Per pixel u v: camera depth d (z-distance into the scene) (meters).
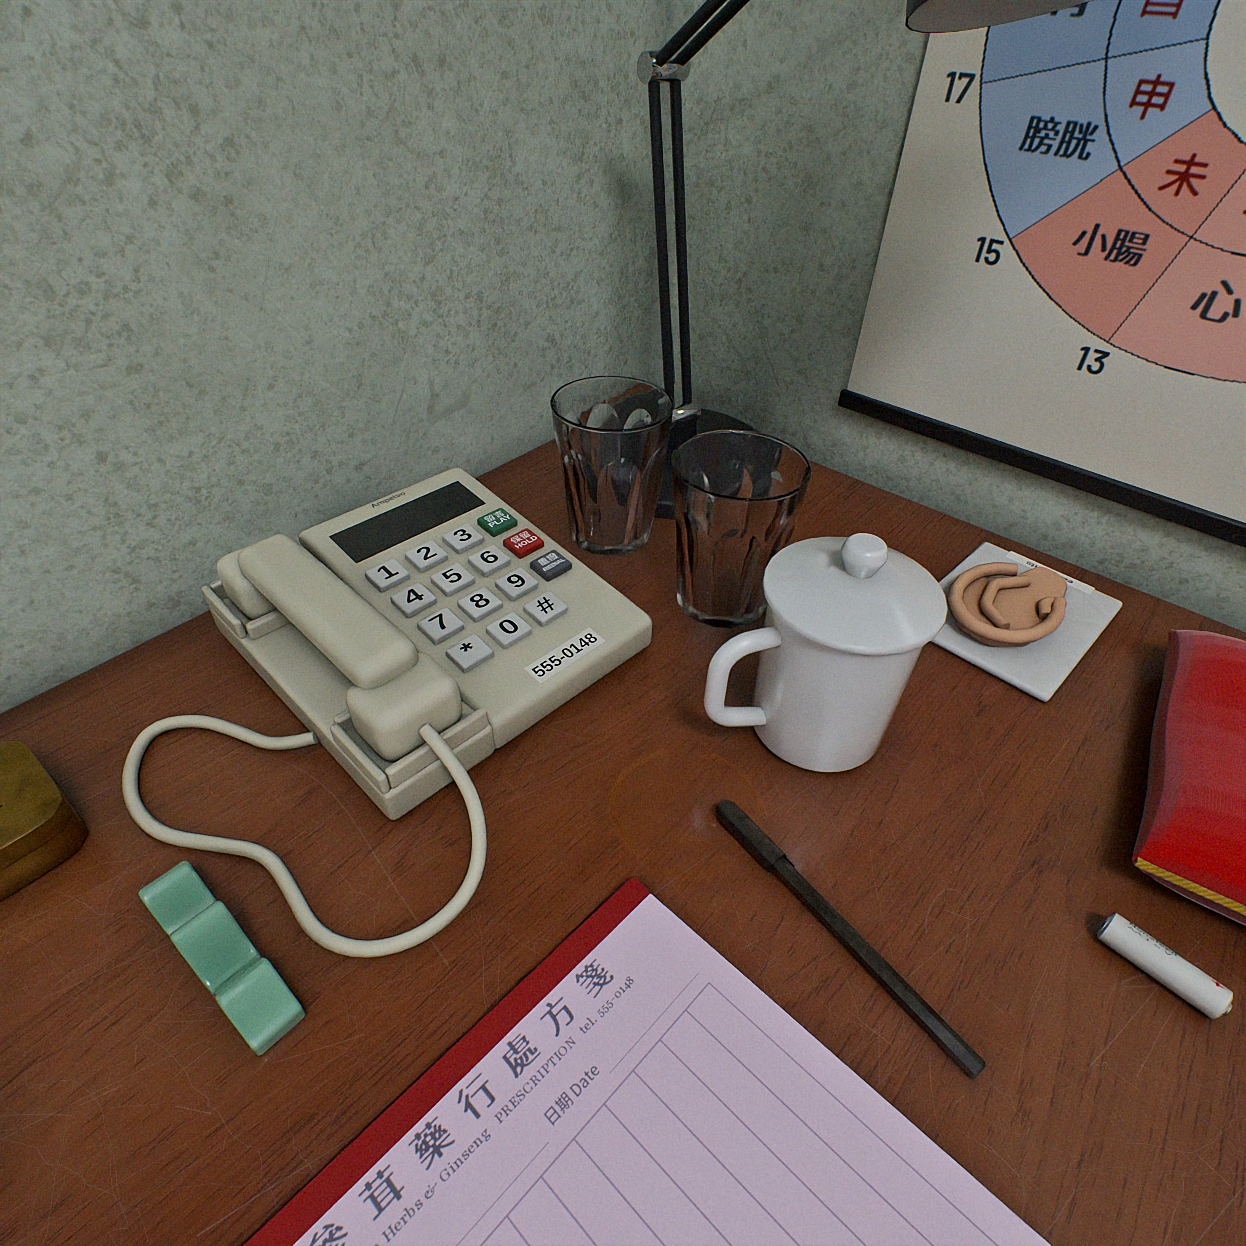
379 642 0.370
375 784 0.364
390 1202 0.263
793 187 0.575
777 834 0.383
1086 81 0.433
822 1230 0.260
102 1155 0.276
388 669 0.366
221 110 0.386
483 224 0.535
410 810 0.389
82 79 0.340
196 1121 0.284
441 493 0.525
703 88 0.583
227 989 0.295
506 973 0.328
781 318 0.634
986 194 0.492
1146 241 0.450
